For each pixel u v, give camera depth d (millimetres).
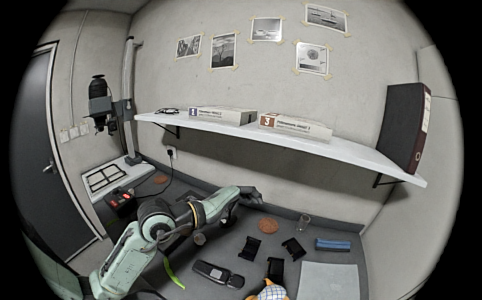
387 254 214
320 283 289
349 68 322
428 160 134
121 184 682
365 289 179
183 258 397
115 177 702
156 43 605
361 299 147
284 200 623
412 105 138
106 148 922
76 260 410
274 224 588
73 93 463
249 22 399
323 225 559
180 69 607
